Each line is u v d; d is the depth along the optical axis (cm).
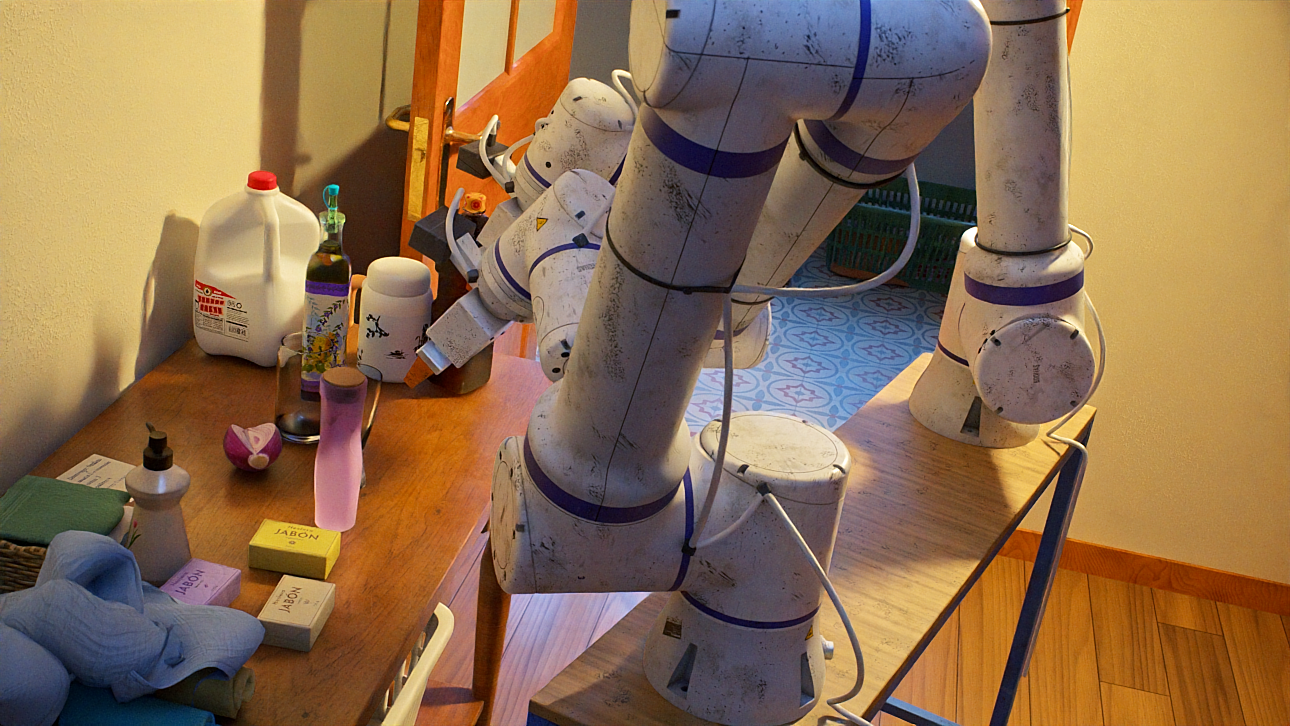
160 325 229.9
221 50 231.2
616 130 207.0
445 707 261.2
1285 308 340.2
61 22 186.3
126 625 149.5
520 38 303.3
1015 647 275.8
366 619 179.3
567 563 157.1
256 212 225.3
